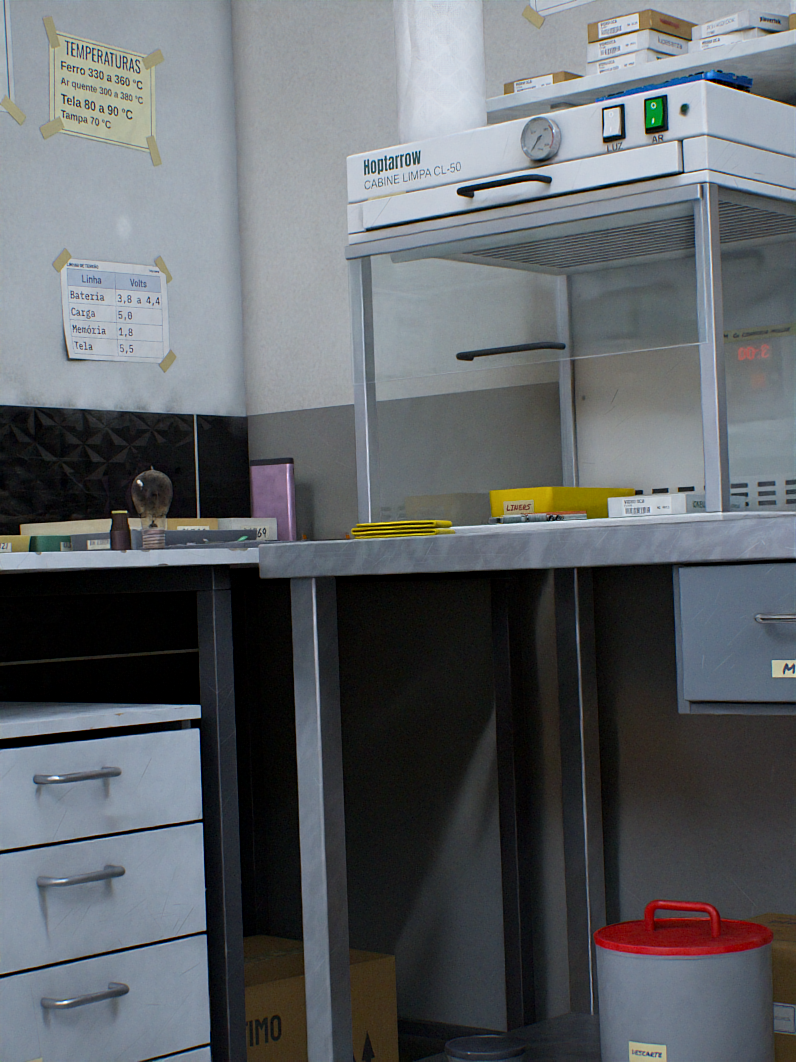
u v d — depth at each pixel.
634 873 2.838
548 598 2.929
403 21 2.523
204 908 2.416
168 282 3.202
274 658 3.281
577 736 2.788
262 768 3.231
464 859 3.032
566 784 2.801
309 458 3.228
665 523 2.046
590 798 2.790
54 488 3.003
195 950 2.402
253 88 3.301
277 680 3.277
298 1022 2.812
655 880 2.816
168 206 3.208
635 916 2.837
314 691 2.394
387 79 3.118
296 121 3.241
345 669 3.182
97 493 3.065
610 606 2.861
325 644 2.404
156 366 3.175
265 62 3.283
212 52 3.296
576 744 2.790
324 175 3.203
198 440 3.227
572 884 2.796
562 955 2.918
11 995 2.197
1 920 2.191
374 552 2.293
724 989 2.168
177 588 2.492
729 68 2.489
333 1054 2.385
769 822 2.700
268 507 3.152
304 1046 2.817
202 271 3.258
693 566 2.031
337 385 3.188
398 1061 2.935
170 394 3.195
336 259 3.188
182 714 2.401
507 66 2.970
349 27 3.167
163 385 3.184
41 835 2.237
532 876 2.952
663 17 2.563
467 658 3.026
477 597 3.013
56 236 3.035
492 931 2.999
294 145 3.244
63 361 3.035
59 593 2.633
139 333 3.150
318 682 2.393
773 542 1.965
